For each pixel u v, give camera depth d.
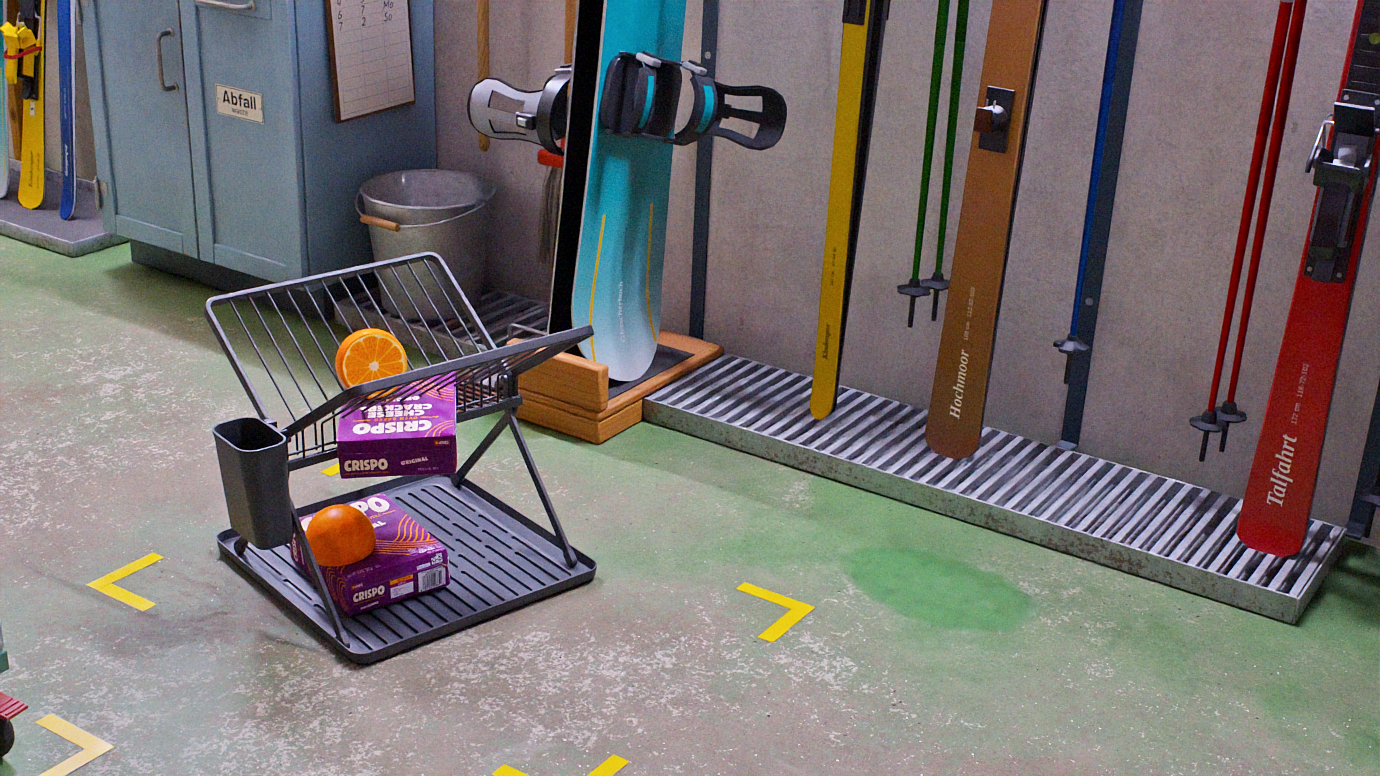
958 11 2.760
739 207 3.208
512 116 2.941
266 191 3.339
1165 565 2.576
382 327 3.371
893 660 2.358
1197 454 2.850
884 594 2.523
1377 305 2.607
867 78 2.811
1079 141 2.791
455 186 3.470
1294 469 2.554
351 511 2.407
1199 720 2.252
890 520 2.746
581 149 2.912
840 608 2.482
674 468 2.890
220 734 2.134
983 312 2.776
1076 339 2.831
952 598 2.520
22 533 2.589
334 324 3.439
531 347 2.306
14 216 3.957
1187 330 2.790
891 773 2.116
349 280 3.477
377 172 3.451
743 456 2.945
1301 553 2.605
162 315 3.446
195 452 2.872
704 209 3.247
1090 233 2.758
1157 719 2.250
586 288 2.946
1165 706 2.280
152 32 3.377
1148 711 2.267
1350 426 2.690
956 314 2.805
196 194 3.449
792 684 2.292
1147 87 2.699
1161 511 2.716
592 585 2.514
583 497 2.777
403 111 3.470
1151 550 2.592
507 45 3.396
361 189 3.317
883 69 2.948
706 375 3.189
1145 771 2.142
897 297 3.078
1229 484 2.835
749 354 3.305
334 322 3.450
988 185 2.714
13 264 3.688
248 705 2.195
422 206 3.483
